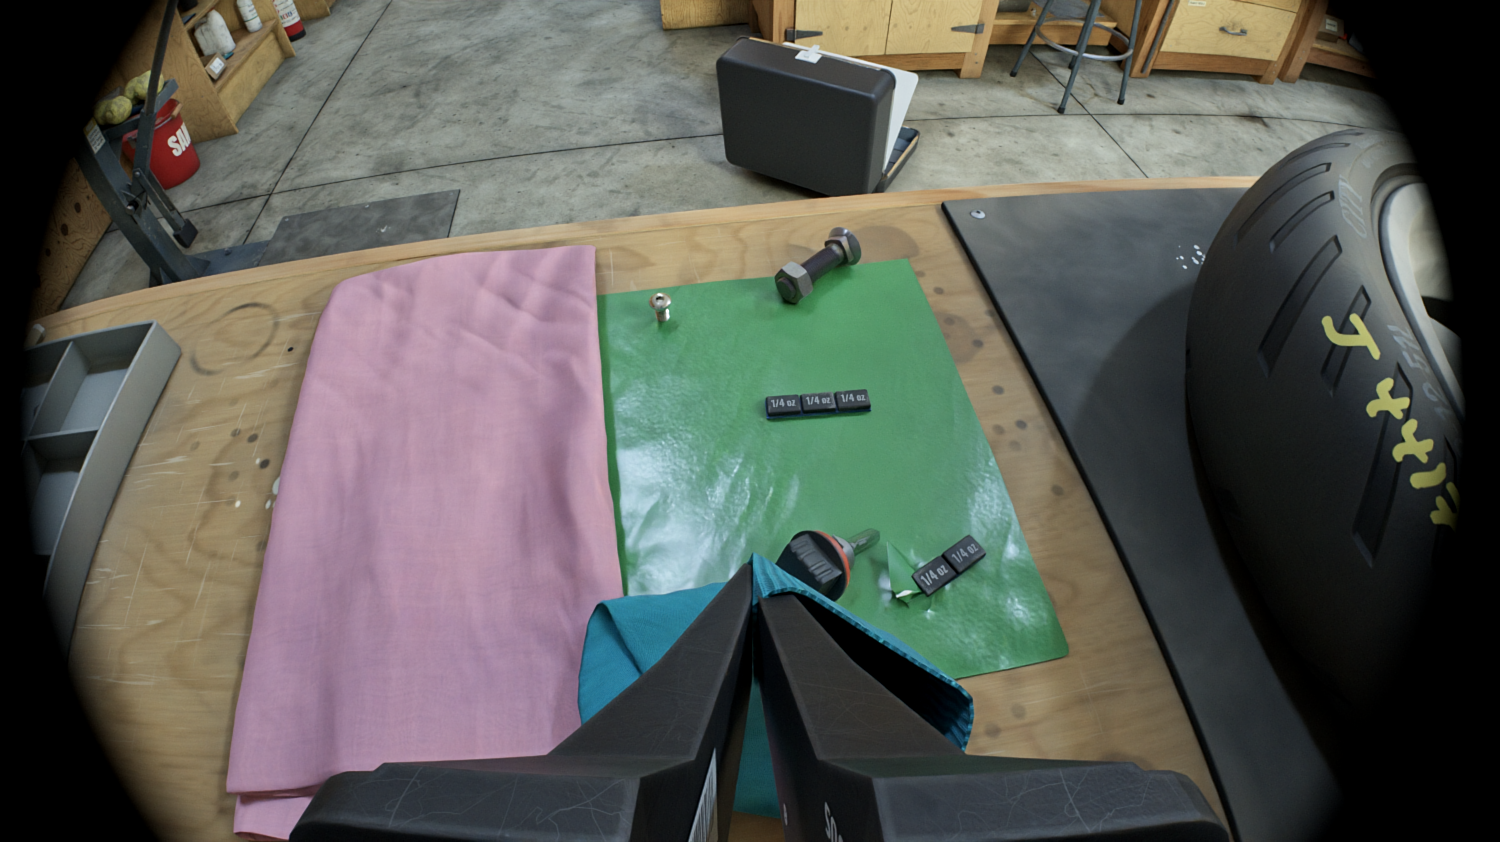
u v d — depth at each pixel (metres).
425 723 0.231
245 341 0.381
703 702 0.076
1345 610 0.198
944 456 0.322
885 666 0.154
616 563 0.273
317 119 2.320
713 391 0.348
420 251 0.427
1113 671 0.257
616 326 0.379
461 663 0.250
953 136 2.107
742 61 1.586
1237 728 0.234
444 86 2.417
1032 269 0.397
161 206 1.454
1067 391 0.338
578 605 0.262
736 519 0.302
